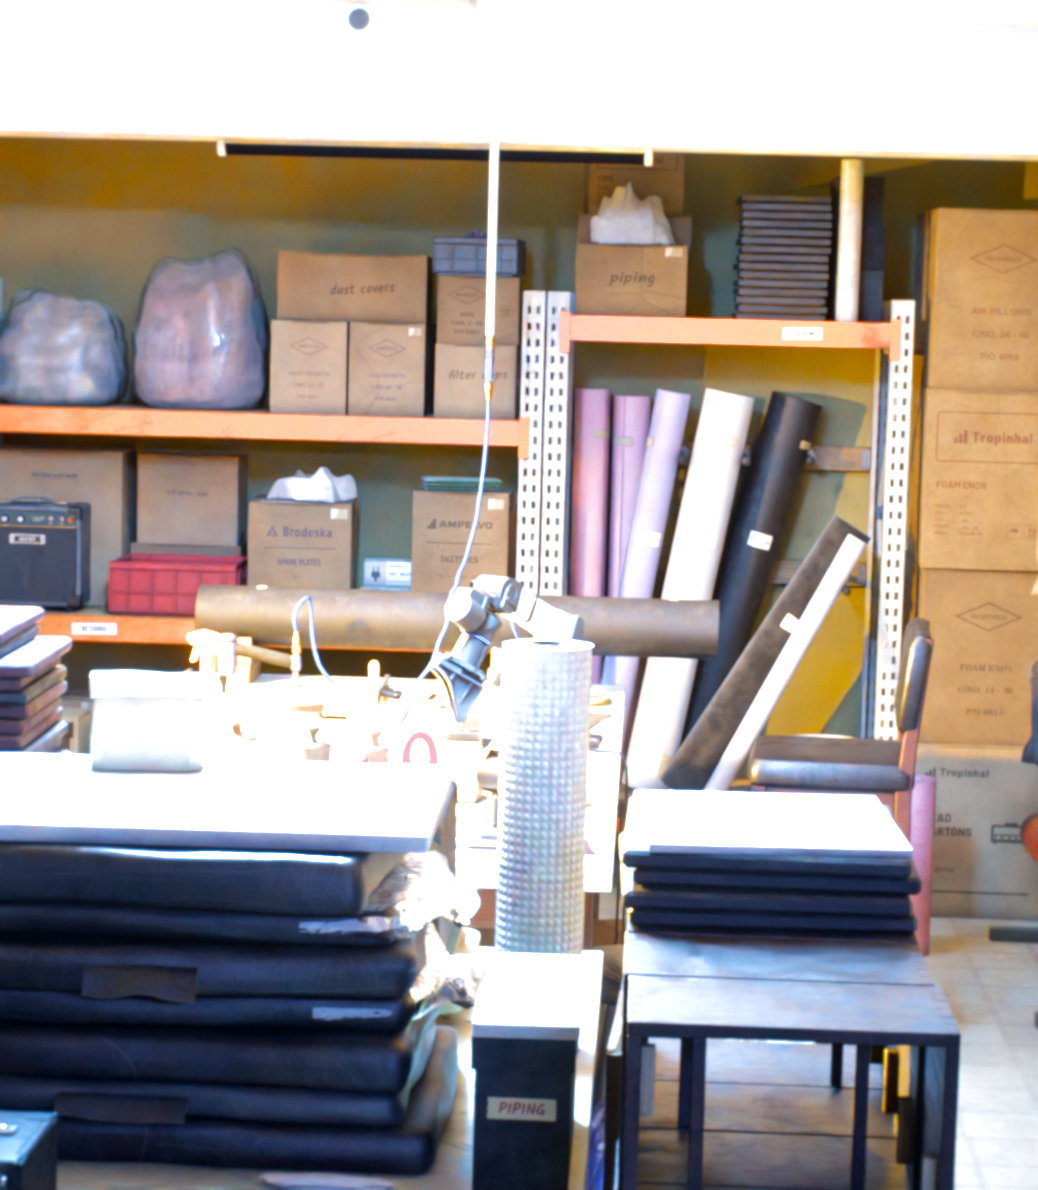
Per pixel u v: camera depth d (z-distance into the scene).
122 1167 2.804
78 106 7.333
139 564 8.498
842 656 8.998
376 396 8.416
